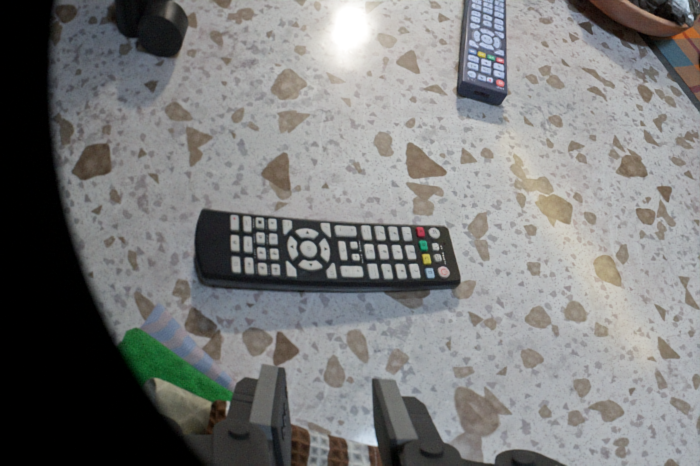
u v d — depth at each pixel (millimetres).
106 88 239
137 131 245
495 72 500
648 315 421
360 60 436
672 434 339
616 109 610
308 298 268
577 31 681
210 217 237
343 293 287
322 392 228
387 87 435
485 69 495
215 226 236
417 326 303
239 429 56
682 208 551
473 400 285
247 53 358
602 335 382
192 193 254
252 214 263
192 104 293
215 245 228
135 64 270
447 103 466
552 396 318
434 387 277
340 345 259
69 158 186
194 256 229
